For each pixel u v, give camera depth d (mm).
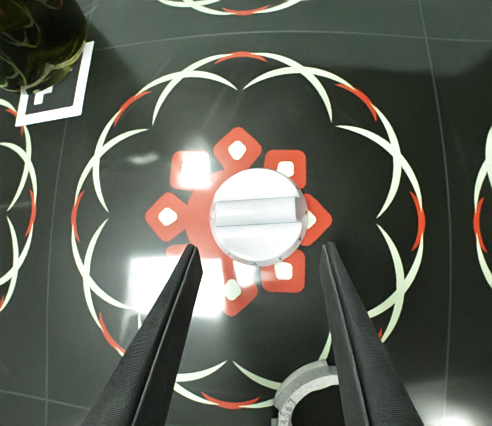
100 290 138
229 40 148
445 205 126
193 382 128
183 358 130
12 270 146
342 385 62
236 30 148
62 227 145
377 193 130
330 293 81
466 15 136
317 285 128
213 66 147
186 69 148
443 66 134
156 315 70
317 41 143
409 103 133
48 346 138
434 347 118
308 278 129
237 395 125
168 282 82
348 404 55
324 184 133
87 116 152
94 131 150
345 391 59
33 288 143
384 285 125
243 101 142
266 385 125
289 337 126
